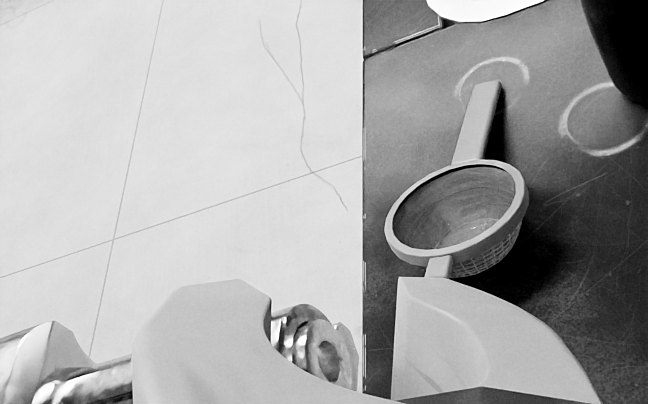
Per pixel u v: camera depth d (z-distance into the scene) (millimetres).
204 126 2292
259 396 150
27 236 2389
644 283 506
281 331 1217
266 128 2170
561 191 568
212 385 153
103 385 1349
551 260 543
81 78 2723
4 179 2605
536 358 165
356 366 1359
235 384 153
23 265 2324
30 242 2367
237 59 2390
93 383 1364
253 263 1933
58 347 1443
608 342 496
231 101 2298
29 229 2403
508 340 172
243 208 2047
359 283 1763
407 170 640
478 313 188
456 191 608
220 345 167
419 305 197
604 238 534
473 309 191
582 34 634
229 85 2341
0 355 1417
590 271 526
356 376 1350
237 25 2482
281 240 1932
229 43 2451
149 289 2043
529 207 572
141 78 2563
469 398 149
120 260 2150
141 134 2405
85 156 2473
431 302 196
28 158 2608
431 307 193
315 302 1789
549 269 540
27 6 3187
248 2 2522
